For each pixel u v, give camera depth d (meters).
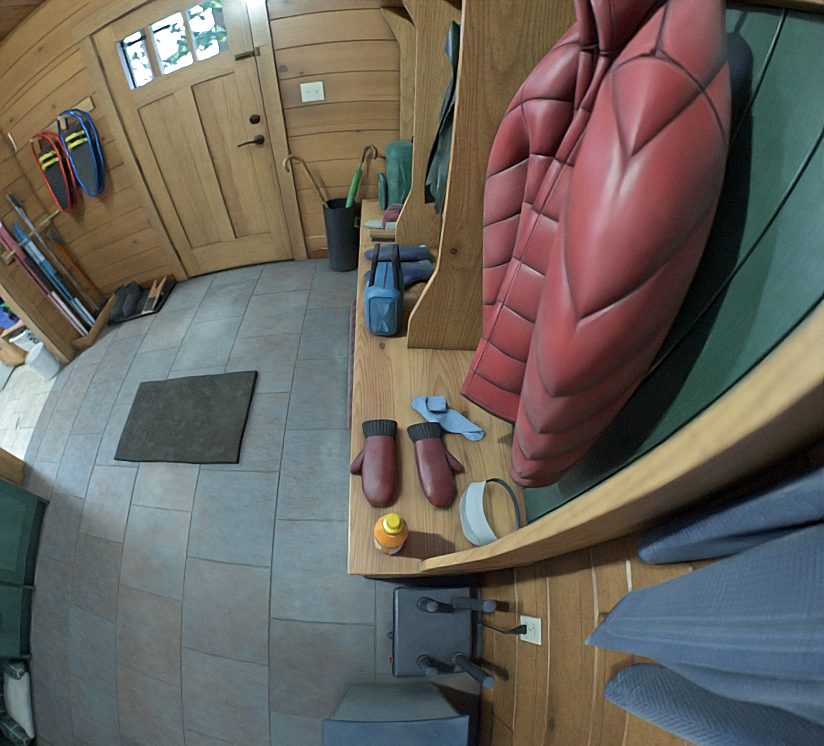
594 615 0.409
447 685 0.905
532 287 0.356
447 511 0.749
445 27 0.357
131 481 1.298
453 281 0.728
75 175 0.884
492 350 0.485
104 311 1.872
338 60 0.751
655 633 0.146
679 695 0.120
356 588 1.092
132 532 1.184
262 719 0.849
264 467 1.314
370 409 0.881
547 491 0.628
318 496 1.253
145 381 1.577
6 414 1.606
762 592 0.071
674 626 0.132
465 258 0.659
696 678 0.105
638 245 0.127
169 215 1.500
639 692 0.160
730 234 0.121
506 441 0.824
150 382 1.542
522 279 0.360
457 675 0.921
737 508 0.119
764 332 0.116
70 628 0.938
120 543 1.161
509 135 0.258
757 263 0.101
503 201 0.367
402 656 0.901
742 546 0.122
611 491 0.165
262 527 1.201
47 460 1.371
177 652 0.956
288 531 1.193
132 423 1.429
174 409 1.456
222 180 1.367
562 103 0.160
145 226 1.525
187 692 0.878
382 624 1.028
